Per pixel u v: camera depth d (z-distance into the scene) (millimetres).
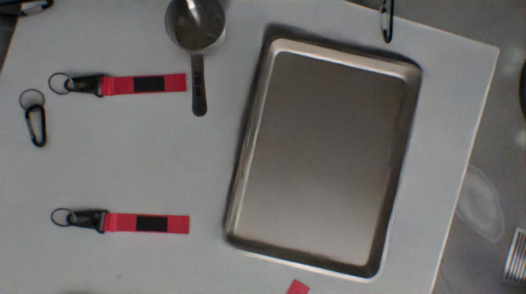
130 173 613
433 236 612
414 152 616
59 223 611
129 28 620
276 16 622
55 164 614
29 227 610
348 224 611
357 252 609
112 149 615
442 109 618
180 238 611
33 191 612
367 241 610
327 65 618
